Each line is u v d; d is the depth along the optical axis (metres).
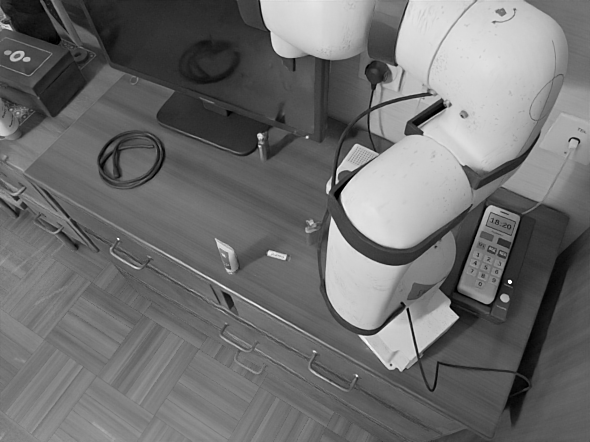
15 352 1.562
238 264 0.816
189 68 0.885
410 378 0.732
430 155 0.344
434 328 0.693
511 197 0.887
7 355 1.557
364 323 0.480
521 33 0.282
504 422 0.808
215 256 0.847
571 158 0.765
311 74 0.751
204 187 0.921
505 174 0.363
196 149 0.968
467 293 0.756
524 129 0.318
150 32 0.850
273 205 0.896
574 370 0.636
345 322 0.503
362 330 0.499
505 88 0.292
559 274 0.912
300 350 0.910
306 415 1.437
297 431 1.416
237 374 1.504
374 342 0.727
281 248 0.850
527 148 0.349
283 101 0.838
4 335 1.592
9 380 1.517
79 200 0.916
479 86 0.299
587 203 0.834
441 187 0.338
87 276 1.690
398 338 0.688
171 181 0.931
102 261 1.717
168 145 0.976
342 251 0.386
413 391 0.723
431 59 0.316
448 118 0.353
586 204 0.837
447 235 0.542
